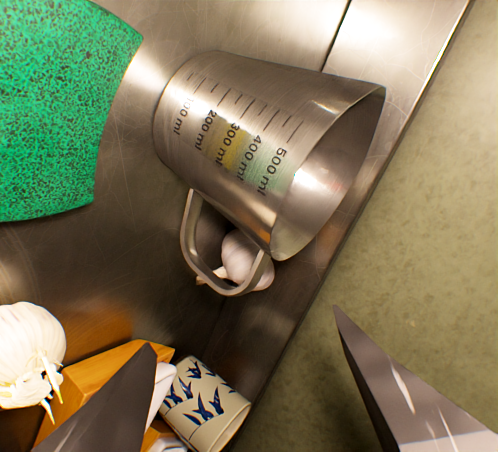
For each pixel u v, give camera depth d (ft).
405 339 1.323
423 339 1.290
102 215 0.819
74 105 0.531
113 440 0.490
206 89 0.719
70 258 0.813
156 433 1.487
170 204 0.982
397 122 1.132
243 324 1.605
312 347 1.531
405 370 0.400
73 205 0.621
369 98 0.768
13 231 0.672
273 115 0.649
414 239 1.241
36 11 0.430
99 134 0.588
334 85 0.687
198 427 1.337
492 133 1.070
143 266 1.036
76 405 0.918
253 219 0.680
